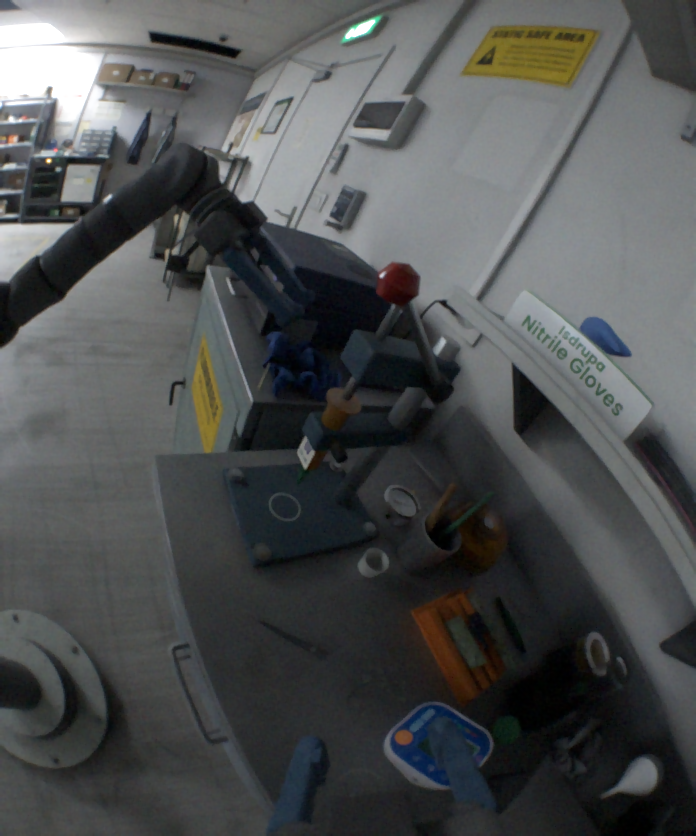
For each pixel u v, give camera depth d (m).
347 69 1.082
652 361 0.398
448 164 0.717
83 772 0.333
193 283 2.755
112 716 0.550
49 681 0.450
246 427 0.557
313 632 0.347
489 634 0.396
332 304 0.659
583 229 0.471
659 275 0.361
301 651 0.322
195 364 0.891
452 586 0.480
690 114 0.162
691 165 0.227
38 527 0.853
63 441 1.157
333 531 0.457
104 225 0.294
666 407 0.380
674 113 0.197
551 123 0.450
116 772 0.399
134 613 0.862
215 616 0.313
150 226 3.567
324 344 0.729
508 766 0.244
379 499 0.562
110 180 2.945
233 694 0.253
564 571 0.496
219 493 0.437
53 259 0.279
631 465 0.253
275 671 0.292
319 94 1.301
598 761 0.220
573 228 0.488
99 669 0.648
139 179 0.290
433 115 0.725
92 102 1.913
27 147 1.793
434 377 0.308
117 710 0.576
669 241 0.327
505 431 0.657
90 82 1.655
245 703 0.250
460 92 0.626
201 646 0.279
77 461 1.139
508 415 0.651
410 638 0.385
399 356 0.301
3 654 0.404
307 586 0.392
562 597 0.489
